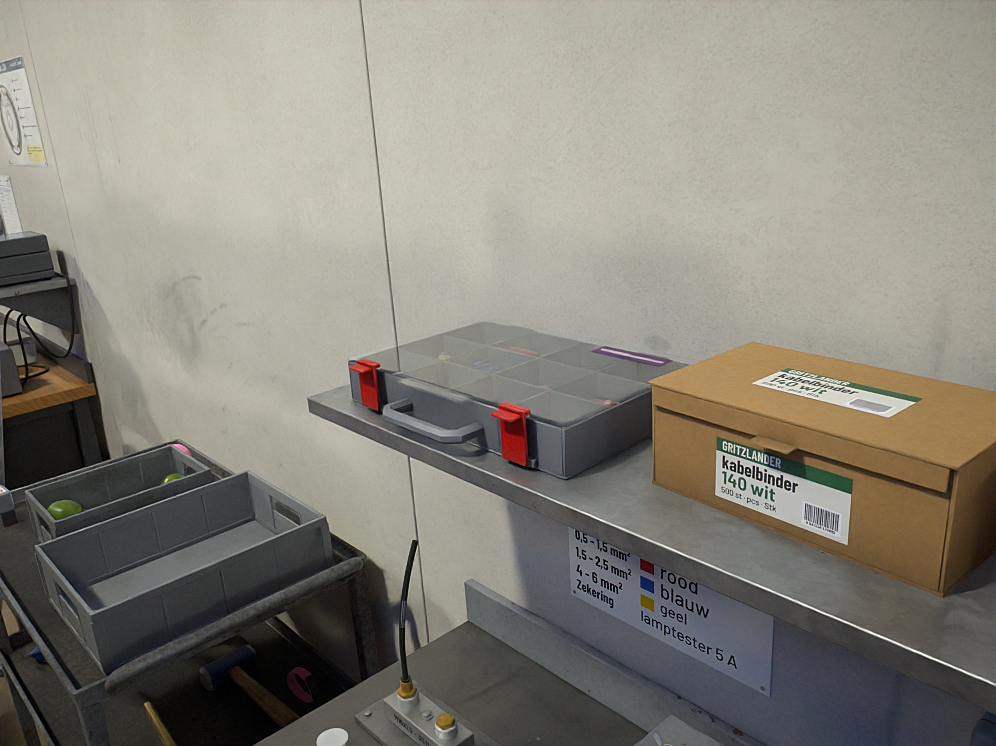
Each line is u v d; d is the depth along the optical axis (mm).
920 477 516
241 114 1475
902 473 525
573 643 1132
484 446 795
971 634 494
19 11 2240
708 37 772
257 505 1681
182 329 1967
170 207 1826
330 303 1419
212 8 1452
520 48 947
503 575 1251
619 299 937
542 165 970
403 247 1218
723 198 805
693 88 797
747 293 813
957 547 527
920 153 663
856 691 841
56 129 2272
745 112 764
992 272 647
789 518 606
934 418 567
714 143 796
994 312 654
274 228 1496
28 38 2244
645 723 1061
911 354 710
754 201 781
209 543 1621
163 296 2003
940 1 624
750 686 942
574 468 729
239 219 1591
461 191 1089
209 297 1798
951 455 512
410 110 1123
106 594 1469
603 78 873
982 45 612
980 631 496
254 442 1825
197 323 1888
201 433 2059
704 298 852
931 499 519
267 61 1362
